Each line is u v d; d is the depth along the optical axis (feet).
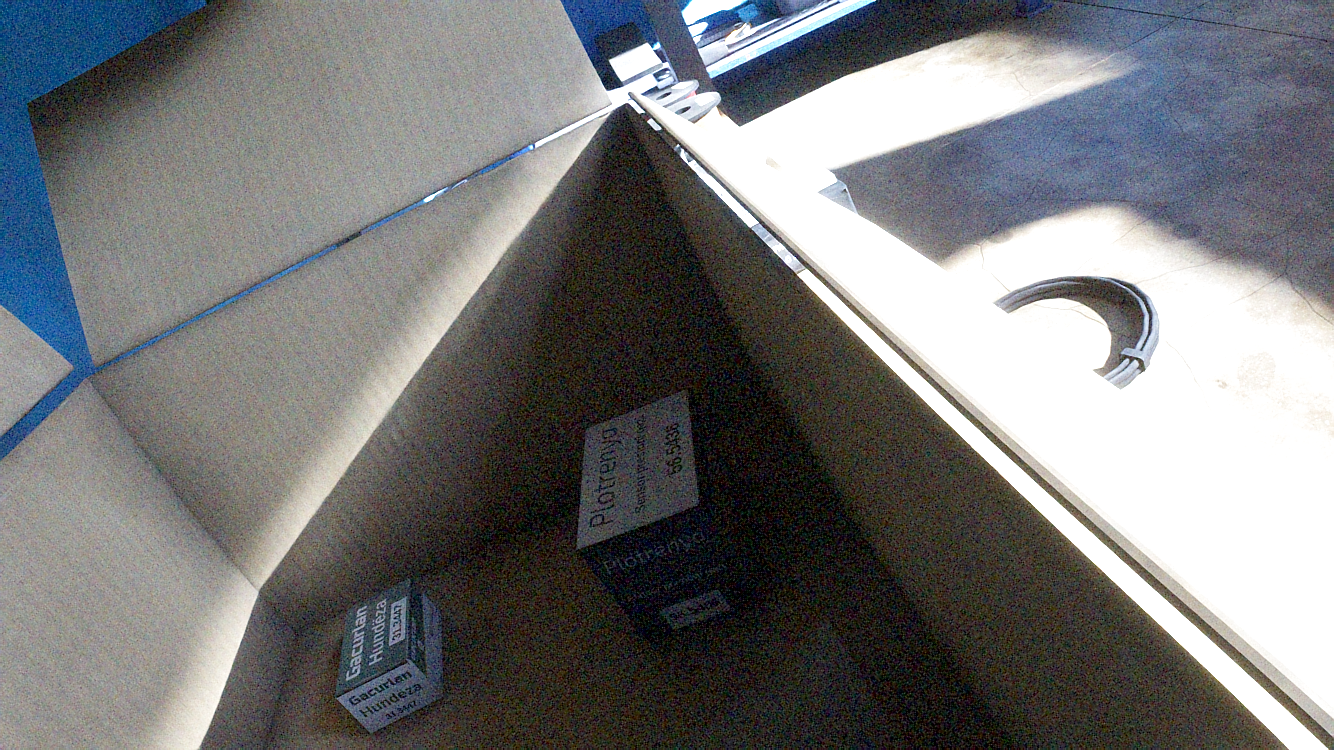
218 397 1.217
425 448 1.344
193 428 1.210
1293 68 3.573
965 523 0.431
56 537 0.940
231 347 1.214
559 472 1.426
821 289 1.868
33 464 0.962
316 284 1.246
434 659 1.126
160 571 1.083
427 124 1.327
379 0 1.385
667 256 1.422
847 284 0.549
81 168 1.251
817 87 6.318
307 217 1.264
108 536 1.022
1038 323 2.770
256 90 1.319
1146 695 0.271
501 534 1.412
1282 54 3.743
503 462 1.391
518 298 1.355
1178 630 0.805
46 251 1.726
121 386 1.163
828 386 0.669
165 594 1.067
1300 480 1.737
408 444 1.333
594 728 0.956
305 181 1.281
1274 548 0.389
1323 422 1.851
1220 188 3.005
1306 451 1.801
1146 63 4.328
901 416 0.454
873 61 6.362
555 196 1.347
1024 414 0.412
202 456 1.221
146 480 1.159
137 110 1.290
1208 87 3.780
